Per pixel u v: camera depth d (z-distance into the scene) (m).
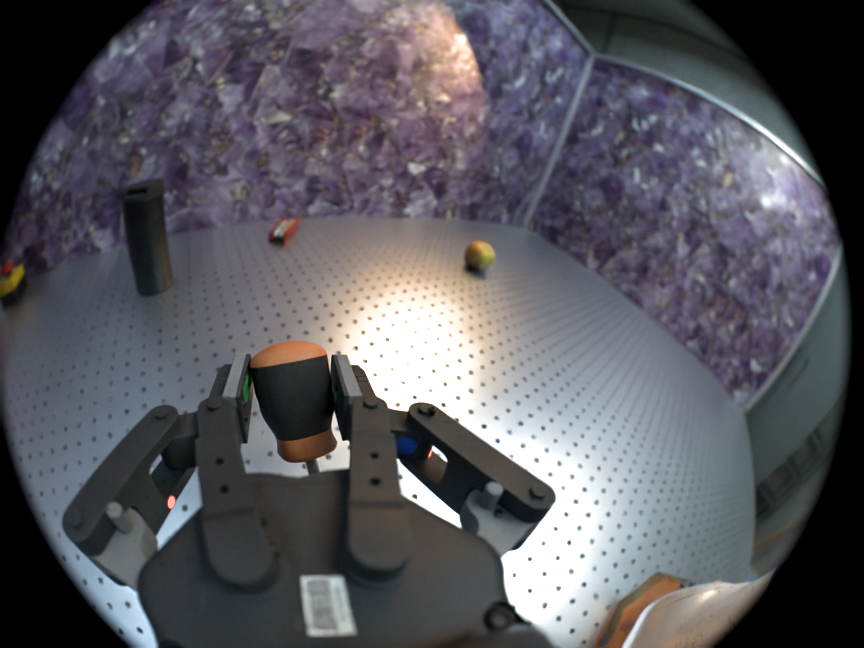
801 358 0.495
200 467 0.052
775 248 0.461
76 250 0.302
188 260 0.427
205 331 0.327
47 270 0.250
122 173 0.308
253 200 0.562
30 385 0.127
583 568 0.218
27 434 0.092
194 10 0.168
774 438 0.605
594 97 0.832
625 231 0.948
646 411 0.463
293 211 0.647
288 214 0.644
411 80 0.564
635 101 0.709
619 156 0.863
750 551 0.197
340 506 0.061
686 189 0.700
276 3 0.259
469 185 0.938
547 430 0.368
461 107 0.698
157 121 0.299
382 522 0.051
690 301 0.800
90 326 0.244
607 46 1.041
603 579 0.206
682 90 0.530
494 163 0.929
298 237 0.593
